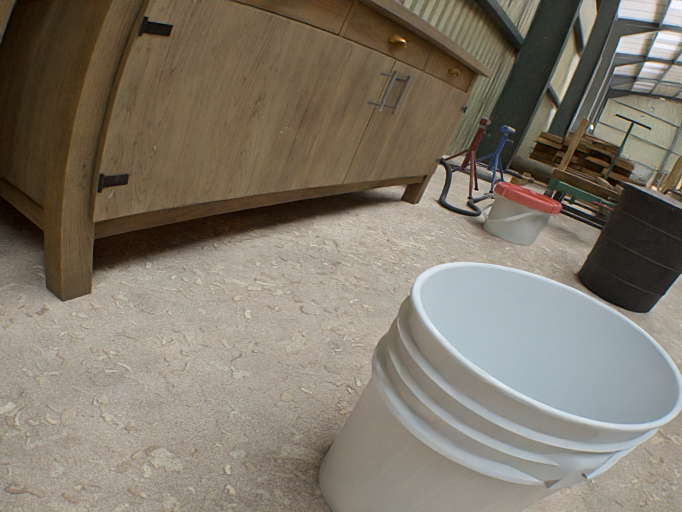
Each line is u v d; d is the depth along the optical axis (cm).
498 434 29.4
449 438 32.3
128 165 66.9
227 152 85.2
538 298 52.7
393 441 37.3
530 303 53.3
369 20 93.7
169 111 66.4
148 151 68.6
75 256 70.5
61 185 60.8
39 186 65.5
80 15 48.2
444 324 53.9
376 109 121.9
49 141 60.0
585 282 162.6
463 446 31.6
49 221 66.3
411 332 36.9
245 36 66.9
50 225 66.5
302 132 101.2
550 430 27.3
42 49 55.6
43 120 59.7
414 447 35.2
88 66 49.8
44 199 65.6
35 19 55.3
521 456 28.6
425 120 155.3
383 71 111.1
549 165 442.7
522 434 27.7
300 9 74.3
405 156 160.8
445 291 49.6
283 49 76.8
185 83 64.8
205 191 87.3
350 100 108.3
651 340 42.4
